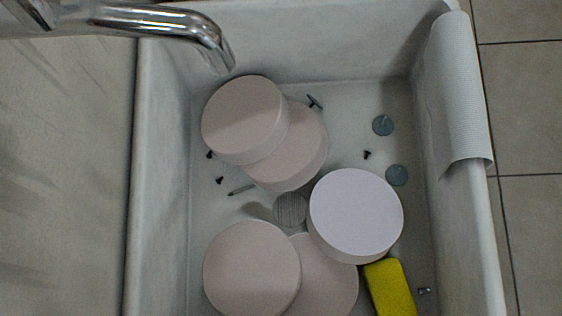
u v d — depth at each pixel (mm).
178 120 862
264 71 915
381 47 848
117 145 651
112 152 633
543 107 1245
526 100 1252
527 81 1267
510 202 1184
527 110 1245
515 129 1233
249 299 784
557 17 1312
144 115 697
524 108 1247
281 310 776
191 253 884
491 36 1307
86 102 563
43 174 464
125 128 682
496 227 1169
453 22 701
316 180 909
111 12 327
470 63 682
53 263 475
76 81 541
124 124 679
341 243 797
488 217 631
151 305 673
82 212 541
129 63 710
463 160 670
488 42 1303
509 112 1246
